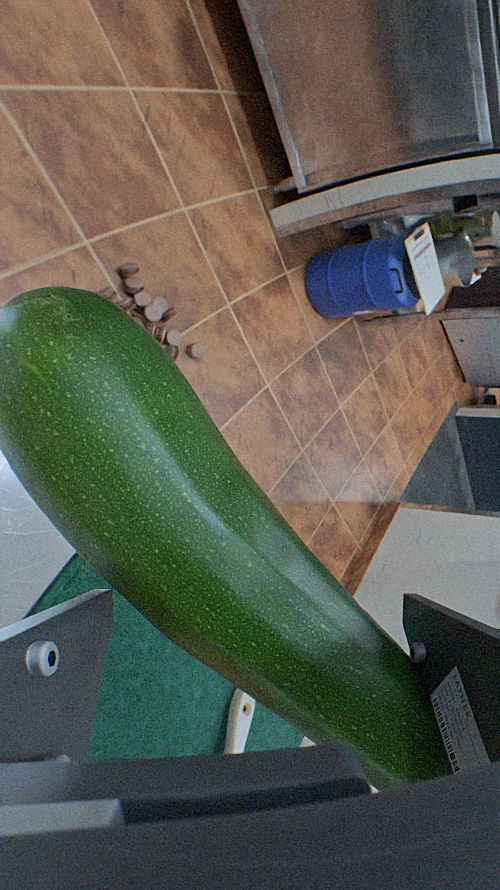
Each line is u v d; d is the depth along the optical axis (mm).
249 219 962
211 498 73
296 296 1282
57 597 170
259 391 1228
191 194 745
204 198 787
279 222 1056
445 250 1591
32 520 154
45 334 50
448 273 1664
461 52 618
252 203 948
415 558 2024
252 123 819
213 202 819
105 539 60
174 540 66
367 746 86
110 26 396
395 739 88
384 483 2221
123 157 545
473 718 81
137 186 604
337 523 1830
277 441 1365
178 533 67
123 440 60
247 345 1125
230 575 73
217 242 885
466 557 1992
